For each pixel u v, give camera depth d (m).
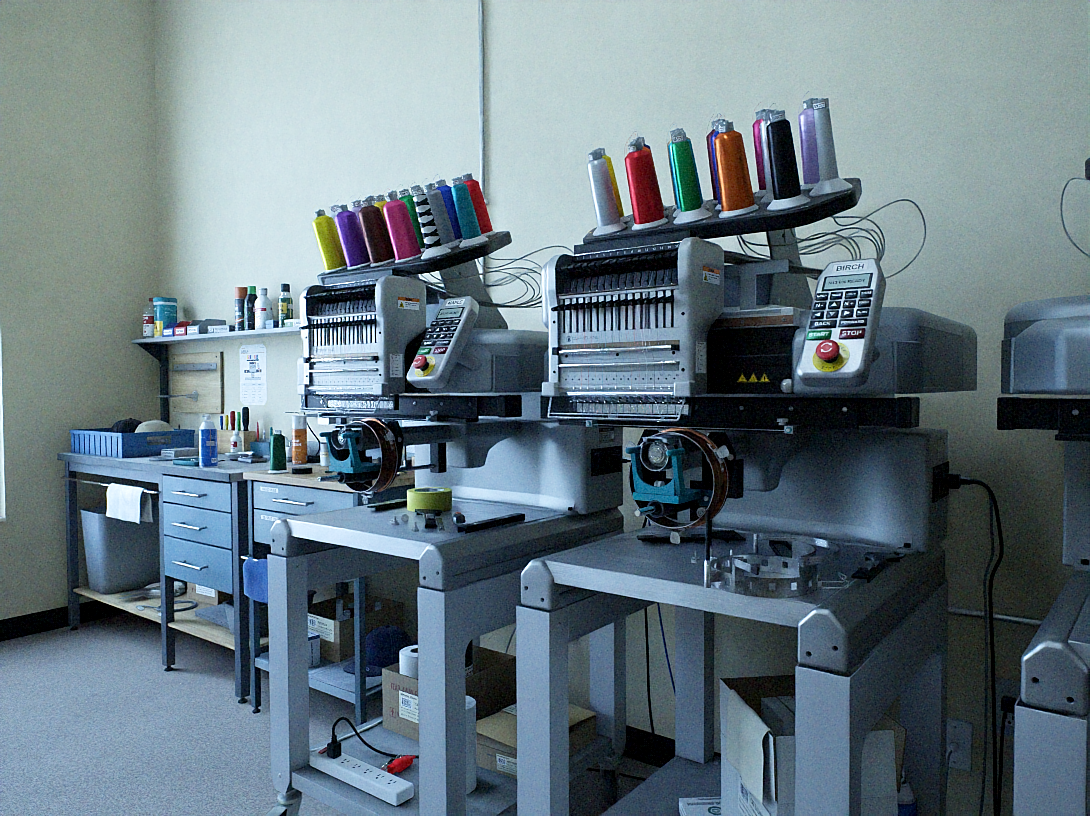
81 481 3.573
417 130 2.948
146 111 4.090
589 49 2.472
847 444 1.639
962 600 1.873
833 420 1.263
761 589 1.216
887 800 1.359
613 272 1.340
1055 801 1.001
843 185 1.293
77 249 3.837
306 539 1.971
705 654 1.976
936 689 1.646
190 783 2.305
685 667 2.001
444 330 1.603
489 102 2.729
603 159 1.444
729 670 2.241
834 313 1.137
